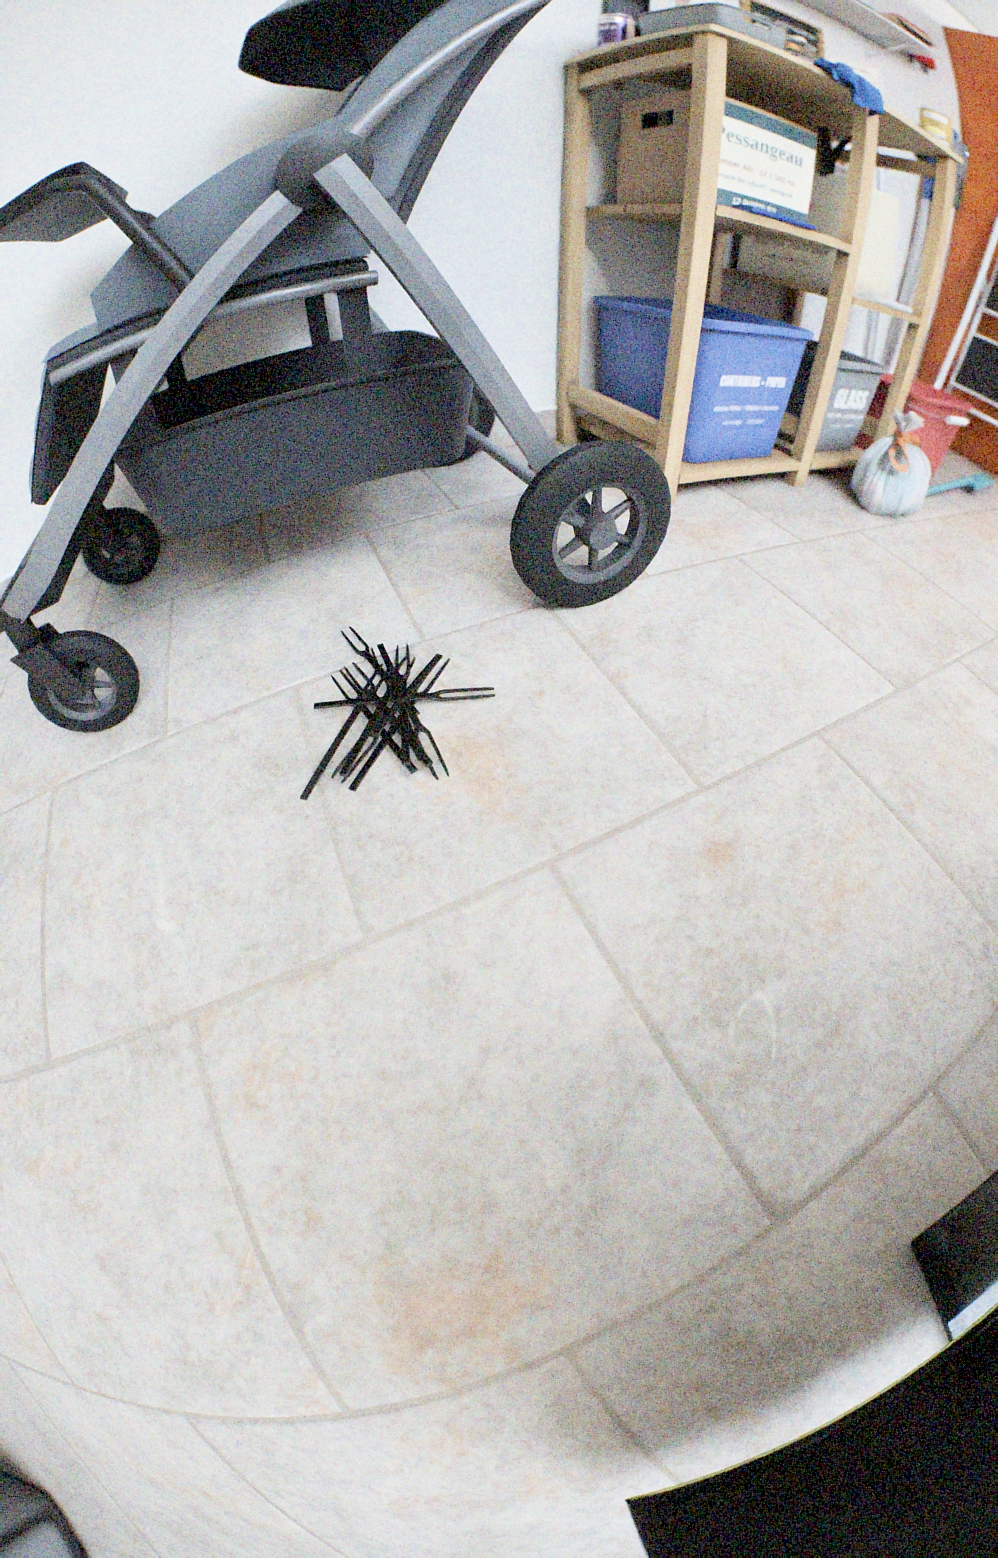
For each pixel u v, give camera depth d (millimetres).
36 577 362
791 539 865
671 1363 225
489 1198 301
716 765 541
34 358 467
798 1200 297
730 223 604
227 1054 346
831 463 1015
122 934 396
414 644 649
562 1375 220
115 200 170
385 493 934
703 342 724
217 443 436
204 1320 208
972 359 1121
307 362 659
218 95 253
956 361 1272
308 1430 159
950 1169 296
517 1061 363
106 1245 224
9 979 346
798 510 949
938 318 1233
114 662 495
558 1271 271
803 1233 281
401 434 537
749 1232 285
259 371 632
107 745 534
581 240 763
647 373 865
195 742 541
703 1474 149
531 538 572
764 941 425
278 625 673
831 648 673
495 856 470
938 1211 276
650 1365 225
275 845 466
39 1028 326
